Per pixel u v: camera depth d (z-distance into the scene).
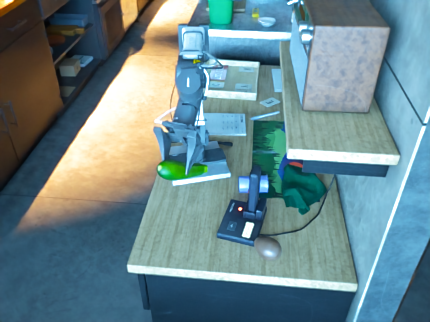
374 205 0.945
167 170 0.962
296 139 0.842
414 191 0.796
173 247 1.121
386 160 0.808
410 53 0.785
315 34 0.815
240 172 1.384
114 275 1.950
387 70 0.912
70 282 1.917
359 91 0.881
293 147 0.819
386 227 0.858
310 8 0.890
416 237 0.867
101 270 1.973
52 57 2.958
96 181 2.503
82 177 2.533
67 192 2.421
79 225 2.209
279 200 1.274
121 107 3.225
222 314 1.161
